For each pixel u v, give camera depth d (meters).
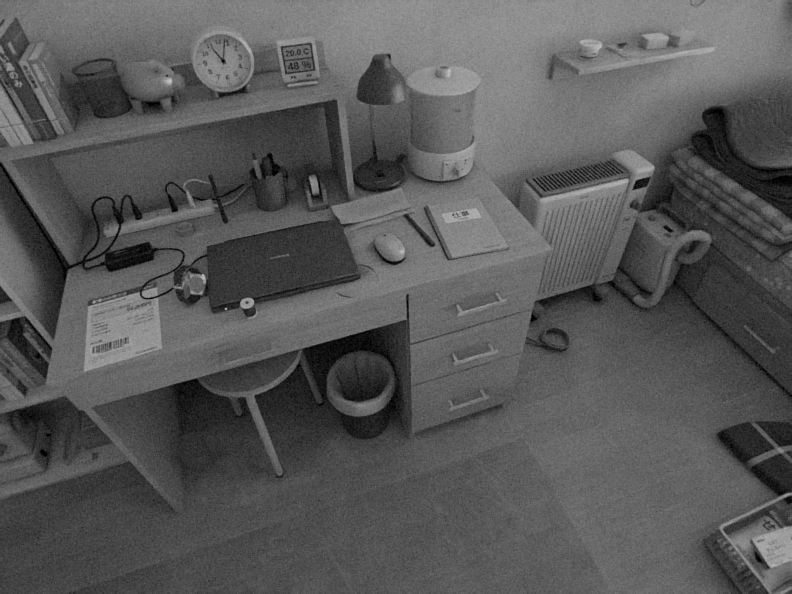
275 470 1.502
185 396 1.757
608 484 1.476
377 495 1.482
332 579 1.324
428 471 1.528
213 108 1.057
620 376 1.746
